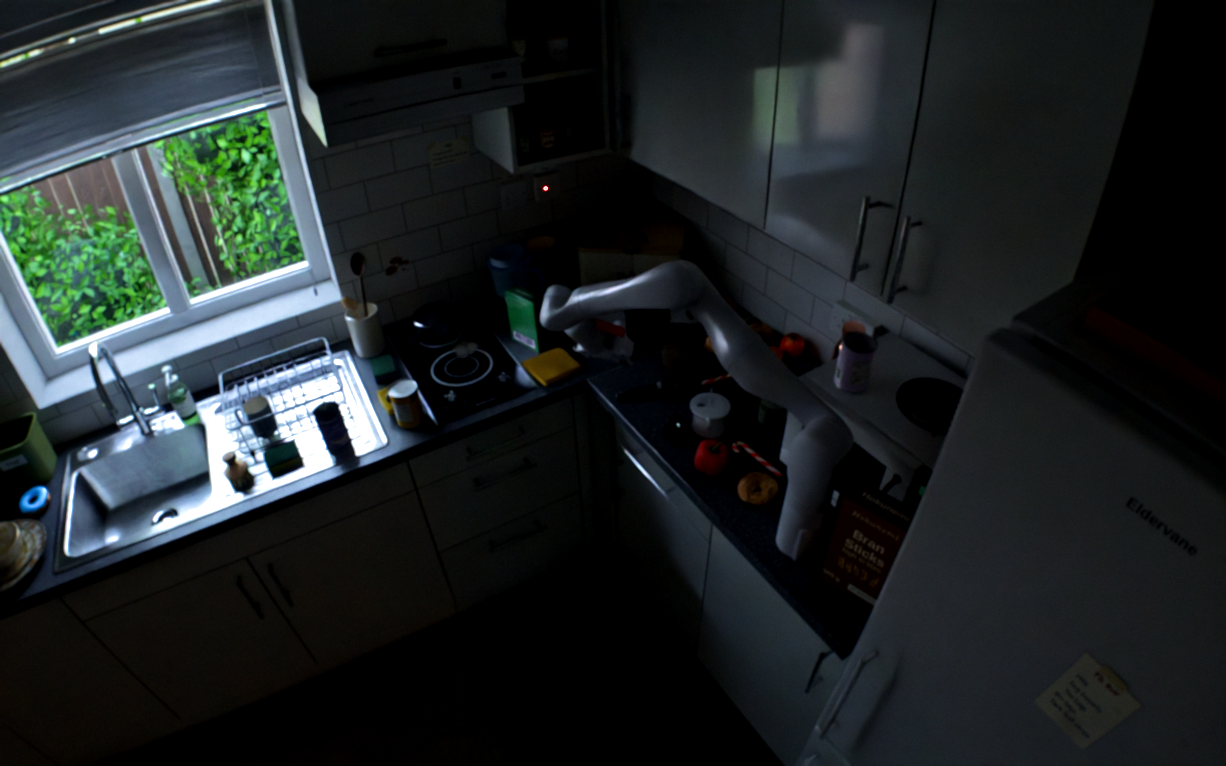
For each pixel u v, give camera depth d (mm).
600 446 1999
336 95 1260
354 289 1967
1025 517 696
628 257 2077
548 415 1894
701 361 1901
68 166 1344
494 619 2249
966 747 892
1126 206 834
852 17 1006
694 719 1944
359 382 1847
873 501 1141
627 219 2237
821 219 1258
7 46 1101
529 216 2169
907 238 1049
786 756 1641
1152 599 564
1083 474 611
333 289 2010
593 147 1832
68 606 1336
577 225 2290
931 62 915
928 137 976
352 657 2090
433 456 1745
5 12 1056
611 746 1879
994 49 815
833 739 1252
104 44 1256
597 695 2019
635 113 1690
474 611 2274
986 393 698
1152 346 607
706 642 1853
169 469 1728
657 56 1516
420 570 1949
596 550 2491
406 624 2048
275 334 1894
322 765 1793
